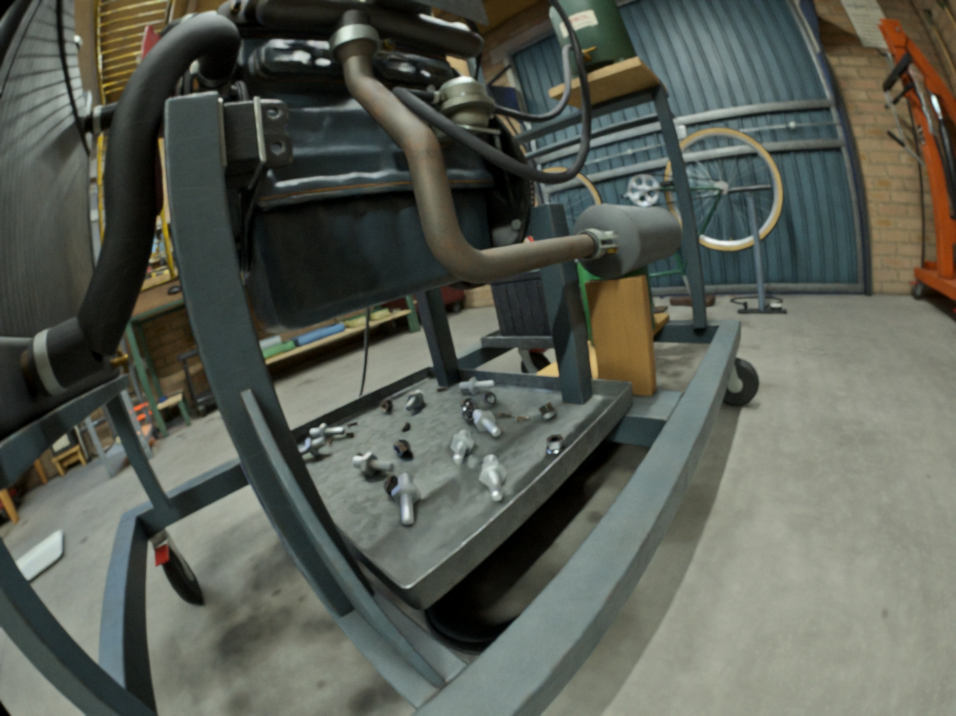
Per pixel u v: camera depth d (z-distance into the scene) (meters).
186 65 0.132
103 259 0.125
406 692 0.166
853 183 1.117
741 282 1.846
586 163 2.205
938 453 0.301
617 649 0.323
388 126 0.251
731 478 0.545
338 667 0.344
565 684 0.187
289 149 0.214
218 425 1.552
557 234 0.460
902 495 0.300
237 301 0.186
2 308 0.068
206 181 0.160
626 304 0.487
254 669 0.321
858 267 1.263
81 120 0.177
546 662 0.178
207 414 1.834
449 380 0.733
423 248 0.416
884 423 0.467
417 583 0.231
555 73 2.073
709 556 0.410
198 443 1.335
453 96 0.326
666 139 0.647
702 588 0.364
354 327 2.515
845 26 0.657
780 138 1.344
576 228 0.492
